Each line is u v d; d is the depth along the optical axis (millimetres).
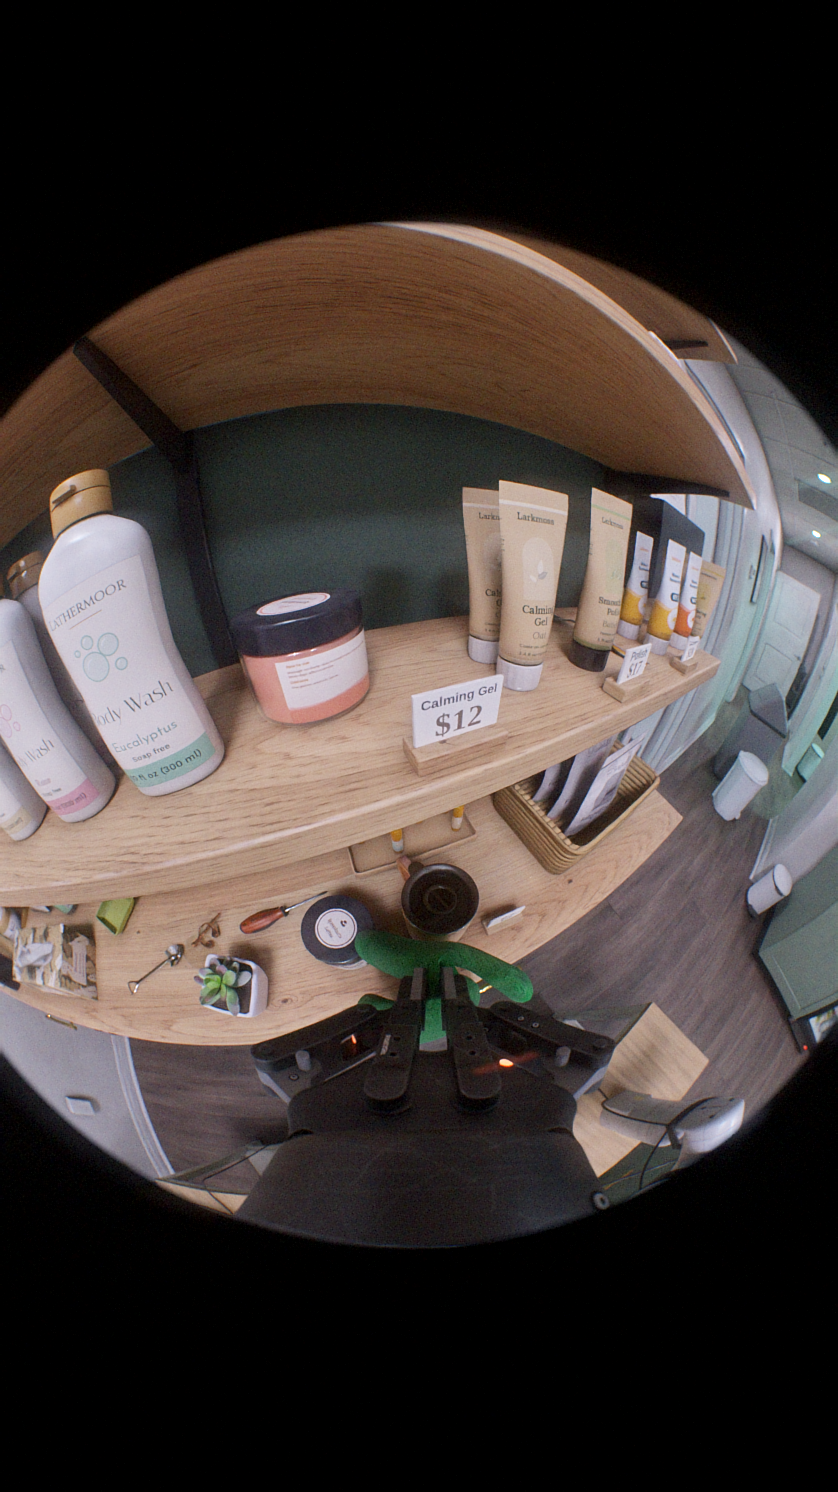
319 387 118
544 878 385
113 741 107
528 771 174
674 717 1265
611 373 54
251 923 321
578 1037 55
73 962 158
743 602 912
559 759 184
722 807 1188
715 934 687
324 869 419
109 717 100
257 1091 431
